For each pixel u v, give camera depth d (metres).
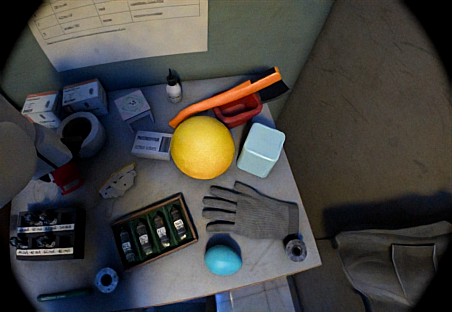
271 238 0.482
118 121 0.581
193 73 0.646
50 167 0.372
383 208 0.469
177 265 0.445
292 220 0.485
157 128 0.580
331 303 0.738
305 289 0.955
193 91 0.643
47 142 0.320
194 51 0.571
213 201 0.490
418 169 0.368
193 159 0.418
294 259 0.466
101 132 0.530
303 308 1.000
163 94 0.630
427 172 0.349
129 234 0.455
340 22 0.498
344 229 0.534
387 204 0.456
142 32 0.485
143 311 0.773
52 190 0.487
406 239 0.344
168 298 0.416
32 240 0.399
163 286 0.425
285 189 0.534
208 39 0.548
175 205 0.490
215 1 0.457
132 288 0.418
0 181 0.149
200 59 0.603
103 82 0.595
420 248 0.310
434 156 0.331
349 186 0.582
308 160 0.782
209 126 0.428
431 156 0.337
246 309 1.080
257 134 0.478
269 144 0.470
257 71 0.694
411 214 0.394
